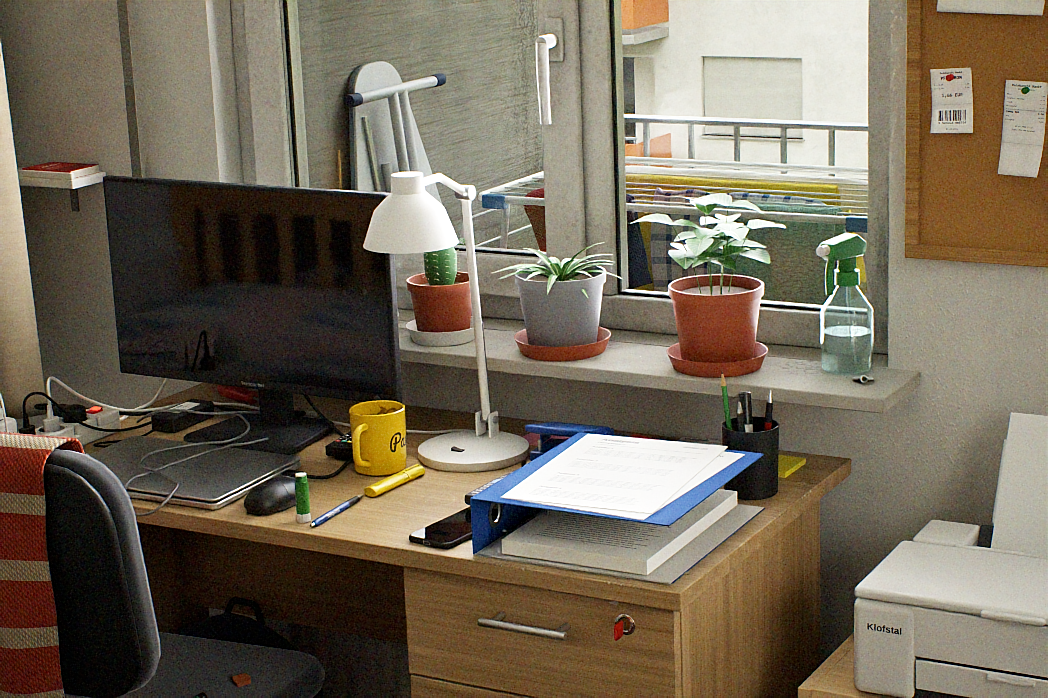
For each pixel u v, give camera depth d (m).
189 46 3.491
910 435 3.010
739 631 2.764
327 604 3.416
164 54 3.522
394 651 3.474
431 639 2.772
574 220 3.251
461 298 3.221
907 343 2.979
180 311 3.270
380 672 3.493
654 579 2.589
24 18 3.656
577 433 2.949
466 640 2.743
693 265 2.936
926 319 2.956
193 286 3.245
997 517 2.847
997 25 2.795
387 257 3.050
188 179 3.560
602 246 3.261
